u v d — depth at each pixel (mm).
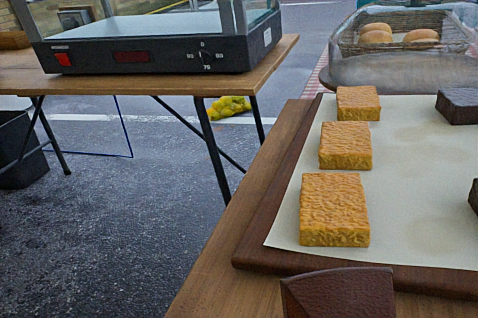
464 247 265
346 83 664
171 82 979
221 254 302
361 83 658
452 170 348
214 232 326
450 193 319
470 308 242
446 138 401
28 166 1894
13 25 4347
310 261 265
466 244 267
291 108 550
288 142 459
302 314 188
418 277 246
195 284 277
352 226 266
